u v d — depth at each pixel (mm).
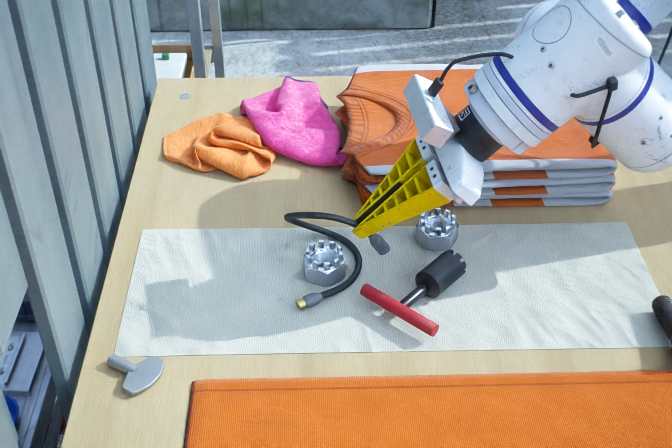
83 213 1007
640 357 943
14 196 784
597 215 1137
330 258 1049
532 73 861
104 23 1120
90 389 907
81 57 1007
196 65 1920
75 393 903
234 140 1236
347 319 986
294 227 1117
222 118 1298
